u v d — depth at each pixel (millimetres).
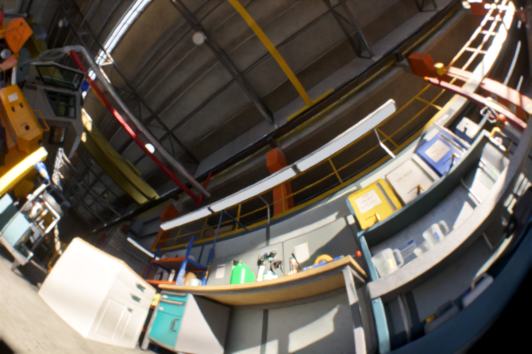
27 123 1758
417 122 5469
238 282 1052
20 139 1576
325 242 1464
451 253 280
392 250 903
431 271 348
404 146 2730
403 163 1195
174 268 2219
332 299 923
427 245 683
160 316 946
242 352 740
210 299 1258
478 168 631
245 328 1021
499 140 369
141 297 969
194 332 805
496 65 1240
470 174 691
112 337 408
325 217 1762
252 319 1101
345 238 1352
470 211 510
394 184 1131
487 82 1418
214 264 2064
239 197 2393
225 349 816
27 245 687
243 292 943
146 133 5797
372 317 526
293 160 6692
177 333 725
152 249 5649
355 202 1299
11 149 1514
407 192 944
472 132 684
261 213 8056
